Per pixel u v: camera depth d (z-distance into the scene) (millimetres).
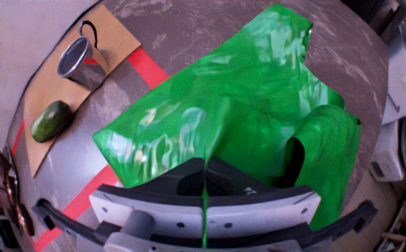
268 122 146
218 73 170
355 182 118
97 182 166
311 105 166
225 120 120
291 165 130
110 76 226
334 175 90
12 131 244
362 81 165
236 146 130
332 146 85
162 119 143
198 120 145
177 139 138
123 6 305
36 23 224
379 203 433
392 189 411
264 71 183
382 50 176
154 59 223
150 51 231
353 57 182
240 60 183
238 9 243
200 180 92
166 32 242
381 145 446
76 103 214
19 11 143
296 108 167
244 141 134
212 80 164
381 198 444
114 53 238
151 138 136
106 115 201
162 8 271
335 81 174
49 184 168
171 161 131
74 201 156
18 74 254
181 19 249
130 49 234
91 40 270
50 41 302
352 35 199
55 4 253
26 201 150
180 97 153
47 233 121
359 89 162
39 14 219
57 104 173
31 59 269
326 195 84
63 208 151
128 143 132
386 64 164
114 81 221
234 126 127
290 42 182
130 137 135
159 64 218
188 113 147
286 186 125
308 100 169
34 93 260
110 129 139
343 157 92
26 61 255
